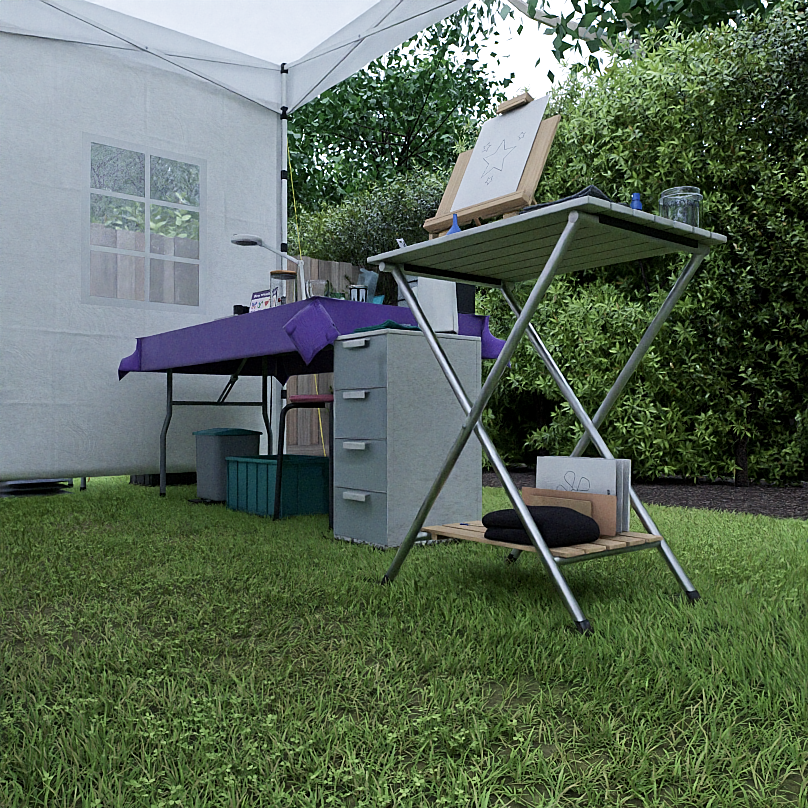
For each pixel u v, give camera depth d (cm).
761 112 383.9
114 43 357.4
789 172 408.7
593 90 455.5
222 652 120.3
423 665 111.1
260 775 77.4
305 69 405.4
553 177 502.0
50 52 341.6
